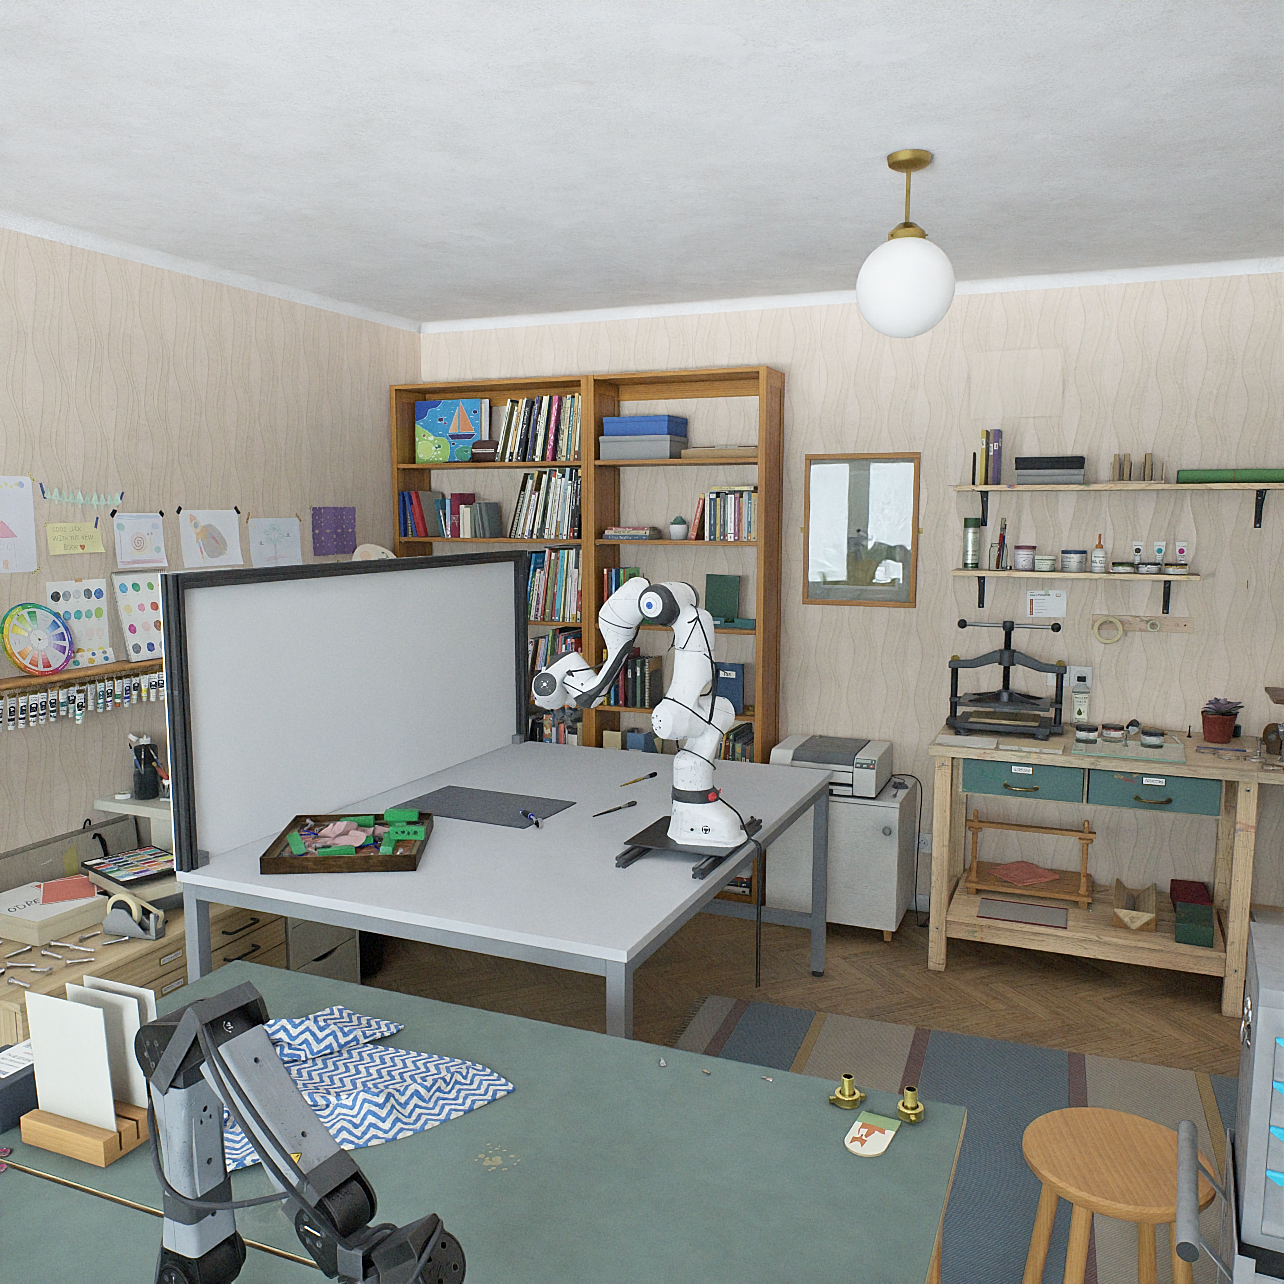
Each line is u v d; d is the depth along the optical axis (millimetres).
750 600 4879
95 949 3028
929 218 3409
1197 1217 1518
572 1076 1863
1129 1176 1853
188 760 2864
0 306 3353
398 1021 2062
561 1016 3747
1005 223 3469
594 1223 1480
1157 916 4067
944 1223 2652
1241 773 3615
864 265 2818
